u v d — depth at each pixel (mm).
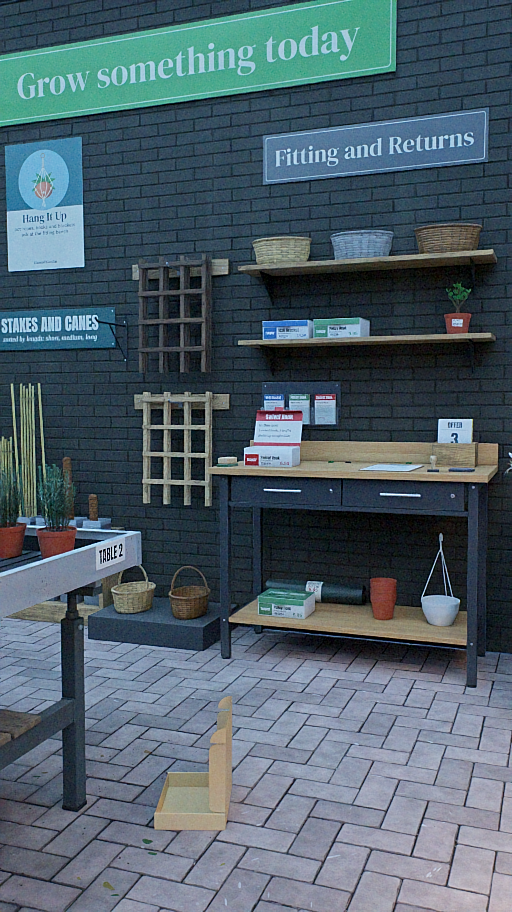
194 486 4398
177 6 4261
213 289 4290
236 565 4342
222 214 4246
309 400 4129
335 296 4067
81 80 4463
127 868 2128
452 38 3805
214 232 4268
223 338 4287
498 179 3772
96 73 4429
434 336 3678
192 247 4316
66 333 4603
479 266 3824
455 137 3820
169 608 4274
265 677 3564
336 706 3230
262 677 3564
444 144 3839
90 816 2393
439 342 3882
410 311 3945
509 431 3823
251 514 4295
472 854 2190
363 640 4105
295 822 2351
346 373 4072
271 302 4162
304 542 4203
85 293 4554
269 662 3774
